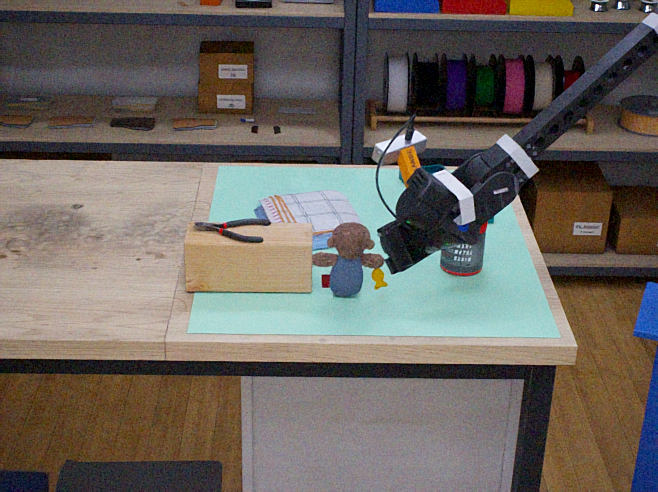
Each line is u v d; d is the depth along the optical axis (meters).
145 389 3.090
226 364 1.762
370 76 3.734
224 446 2.871
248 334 1.722
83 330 1.720
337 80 3.739
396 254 1.658
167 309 1.783
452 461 1.914
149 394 3.069
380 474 1.924
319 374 1.773
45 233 2.012
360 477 1.926
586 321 3.478
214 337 1.712
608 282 3.707
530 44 3.693
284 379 1.832
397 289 1.858
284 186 2.219
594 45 3.698
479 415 1.871
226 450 2.857
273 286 1.827
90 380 3.123
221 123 3.529
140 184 2.214
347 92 3.329
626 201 3.728
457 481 1.933
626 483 2.778
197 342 1.701
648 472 1.933
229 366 1.763
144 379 3.134
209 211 2.111
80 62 3.696
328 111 3.650
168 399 3.051
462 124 3.574
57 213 2.087
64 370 1.762
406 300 1.825
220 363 1.761
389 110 3.507
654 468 1.925
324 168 2.305
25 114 3.558
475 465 1.918
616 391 3.138
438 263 1.944
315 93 3.758
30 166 2.280
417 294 1.844
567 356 1.724
